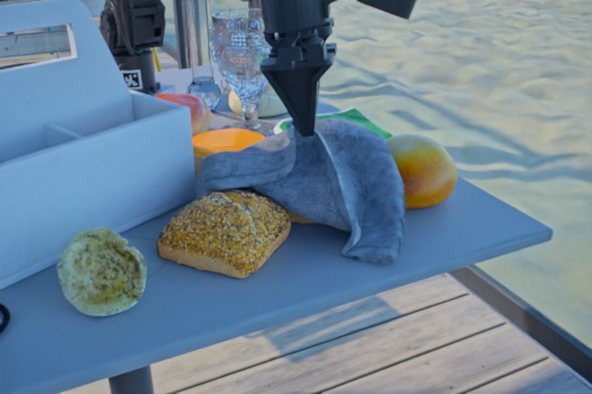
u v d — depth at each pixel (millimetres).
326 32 469
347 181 529
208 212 463
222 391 1328
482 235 514
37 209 442
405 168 539
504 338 1495
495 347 1464
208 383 1350
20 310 416
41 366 366
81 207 473
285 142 570
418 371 1387
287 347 1460
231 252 445
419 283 1709
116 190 495
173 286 443
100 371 369
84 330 397
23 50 1394
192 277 454
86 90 530
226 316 411
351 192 524
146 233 514
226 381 1355
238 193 486
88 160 465
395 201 512
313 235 512
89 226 484
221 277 454
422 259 478
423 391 1330
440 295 1658
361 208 524
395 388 1338
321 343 1483
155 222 532
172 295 433
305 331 1514
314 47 463
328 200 488
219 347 1459
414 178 536
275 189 510
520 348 1462
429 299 1640
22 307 419
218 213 460
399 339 1489
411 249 492
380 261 469
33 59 4131
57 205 455
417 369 1393
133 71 817
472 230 522
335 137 562
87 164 465
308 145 537
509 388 1341
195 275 456
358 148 552
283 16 468
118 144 483
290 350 1450
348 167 547
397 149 551
